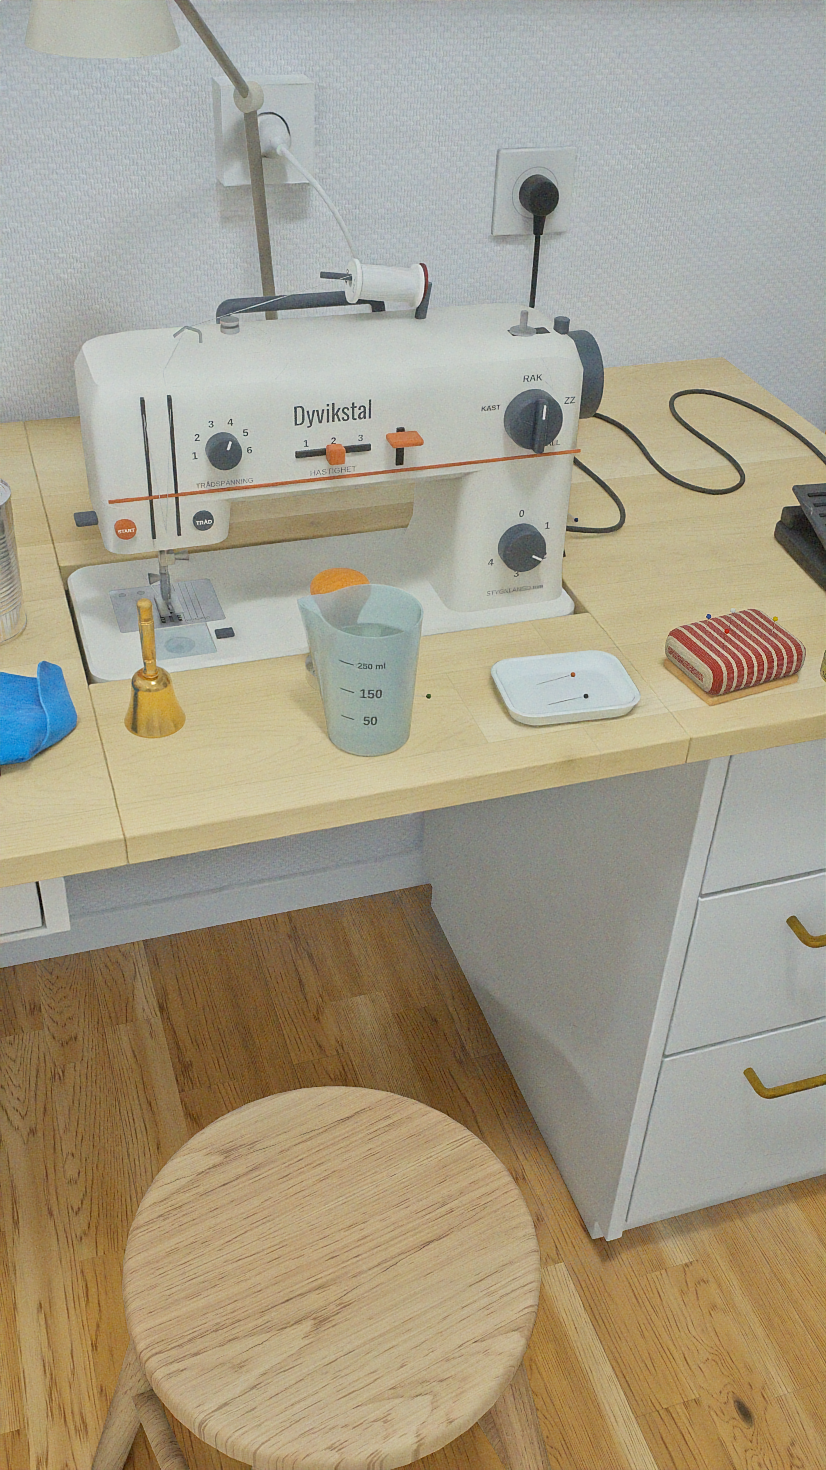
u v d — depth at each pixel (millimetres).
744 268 1513
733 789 1054
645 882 1172
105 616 1059
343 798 893
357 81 1269
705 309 1528
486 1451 1288
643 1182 1357
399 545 1169
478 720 968
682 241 1470
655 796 1126
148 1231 958
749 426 1399
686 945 1152
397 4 1241
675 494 1268
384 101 1287
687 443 1360
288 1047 1670
